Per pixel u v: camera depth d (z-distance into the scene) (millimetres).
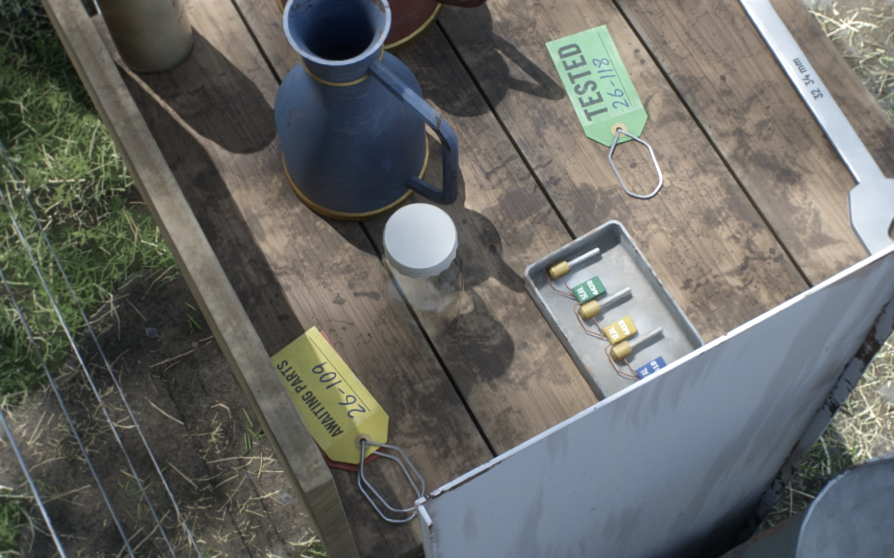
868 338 1199
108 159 2096
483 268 1121
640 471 1195
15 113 2122
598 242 1125
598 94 1178
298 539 1891
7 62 2154
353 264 1122
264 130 1165
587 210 1140
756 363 1079
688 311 1109
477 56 1192
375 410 1072
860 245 1131
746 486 1539
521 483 1021
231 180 1147
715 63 1192
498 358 1094
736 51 1196
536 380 1087
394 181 1093
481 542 1115
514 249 1128
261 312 1106
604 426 1005
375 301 1110
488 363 1092
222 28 1200
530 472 1008
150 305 2012
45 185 2079
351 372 1084
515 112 1173
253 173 1150
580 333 1098
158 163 818
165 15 1116
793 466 1517
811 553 1247
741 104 1177
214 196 1142
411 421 1075
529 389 1085
